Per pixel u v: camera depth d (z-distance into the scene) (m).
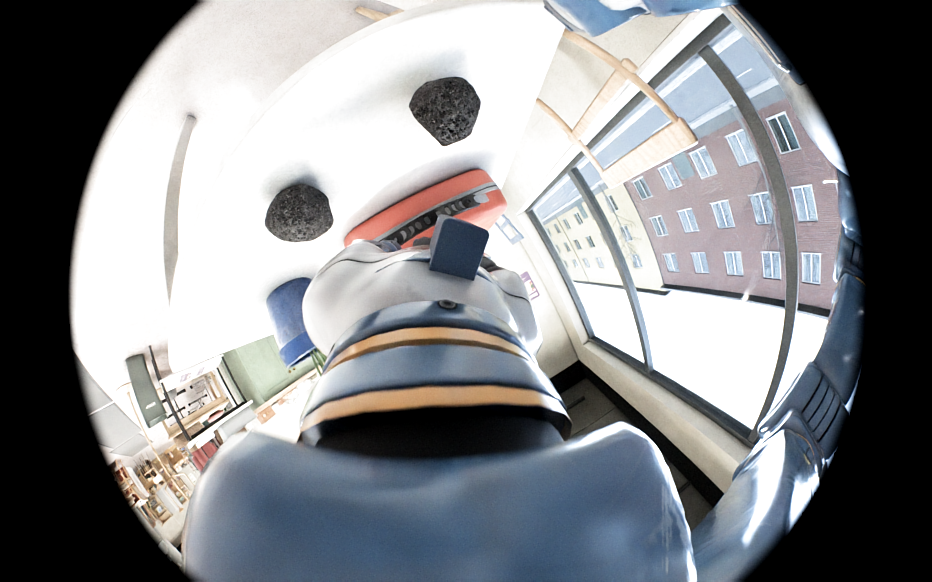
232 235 0.092
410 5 0.067
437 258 0.057
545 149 1.050
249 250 0.122
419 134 0.148
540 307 2.907
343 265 0.063
